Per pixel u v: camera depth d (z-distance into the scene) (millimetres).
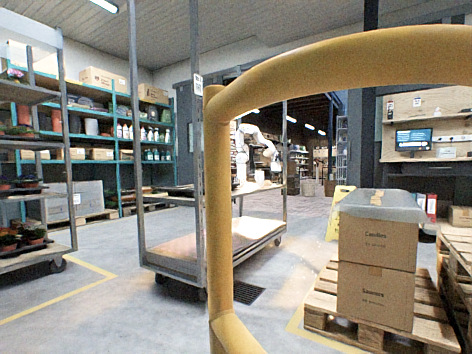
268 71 417
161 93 4747
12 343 1131
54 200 3247
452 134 2664
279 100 450
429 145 2697
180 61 4922
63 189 3334
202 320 1294
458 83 363
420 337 947
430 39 317
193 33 1218
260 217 3898
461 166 2211
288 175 6621
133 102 1523
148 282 1735
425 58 323
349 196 1353
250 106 500
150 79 5348
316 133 14407
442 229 1460
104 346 1109
